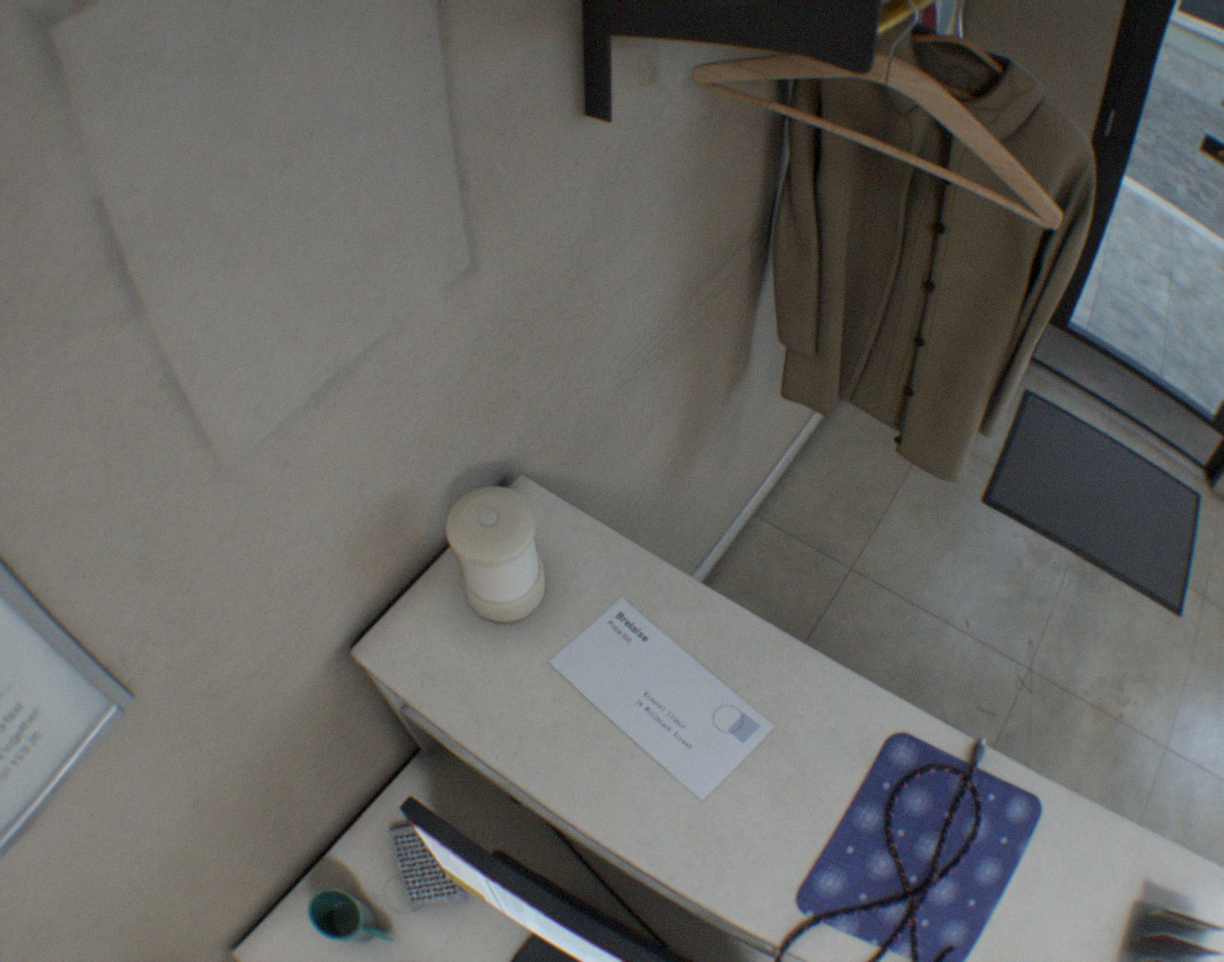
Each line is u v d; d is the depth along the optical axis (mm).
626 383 1175
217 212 477
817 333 1418
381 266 648
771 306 1576
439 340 765
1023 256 1037
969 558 2178
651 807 746
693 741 788
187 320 499
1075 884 641
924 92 688
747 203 1231
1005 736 1834
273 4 415
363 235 612
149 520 543
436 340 761
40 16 278
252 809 832
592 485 1248
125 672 571
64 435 437
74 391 432
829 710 806
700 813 741
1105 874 640
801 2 549
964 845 695
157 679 613
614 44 749
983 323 1167
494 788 1099
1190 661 1894
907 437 1445
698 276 1208
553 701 818
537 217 799
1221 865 1464
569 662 844
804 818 733
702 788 756
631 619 876
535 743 789
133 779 617
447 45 573
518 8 611
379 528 825
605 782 763
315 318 612
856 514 2280
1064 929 608
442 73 586
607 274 976
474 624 873
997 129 925
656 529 1628
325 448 696
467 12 568
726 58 948
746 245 1311
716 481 1836
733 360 1533
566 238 863
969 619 2057
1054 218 692
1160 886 615
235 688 722
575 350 1002
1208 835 1526
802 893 680
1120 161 1916
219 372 549
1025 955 597
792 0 552
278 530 688
